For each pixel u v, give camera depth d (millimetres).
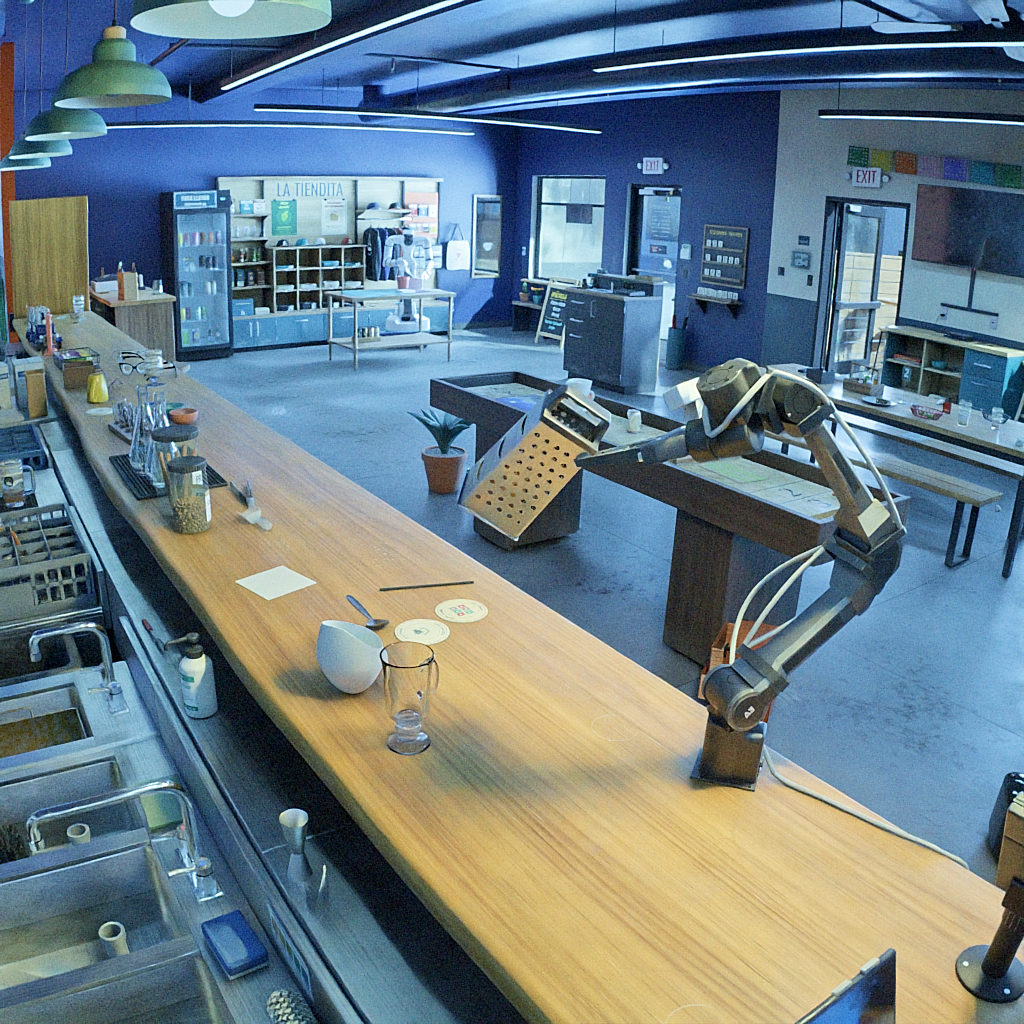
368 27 4039
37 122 3066
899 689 3504
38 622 2230
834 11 5089
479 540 4996
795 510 3239
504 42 7274
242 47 6770
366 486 5846
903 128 7356
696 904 984
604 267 11292
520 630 1650
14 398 4154
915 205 7447
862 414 5342
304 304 10987
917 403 5275
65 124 3071
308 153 10734
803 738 3176
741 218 9251
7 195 6376
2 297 6723
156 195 9854
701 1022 815
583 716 1377
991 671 3631
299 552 1970
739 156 9088
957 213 7003
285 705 1377
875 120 7587
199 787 1514
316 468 2571
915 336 7361
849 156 7869
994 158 6665
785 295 8959
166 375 3865
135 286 8105
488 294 12877
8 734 1895
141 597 2114
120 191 9596
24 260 5810
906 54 4562
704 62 5880
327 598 1752
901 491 6128
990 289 6988
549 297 11647
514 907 980
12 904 1354
